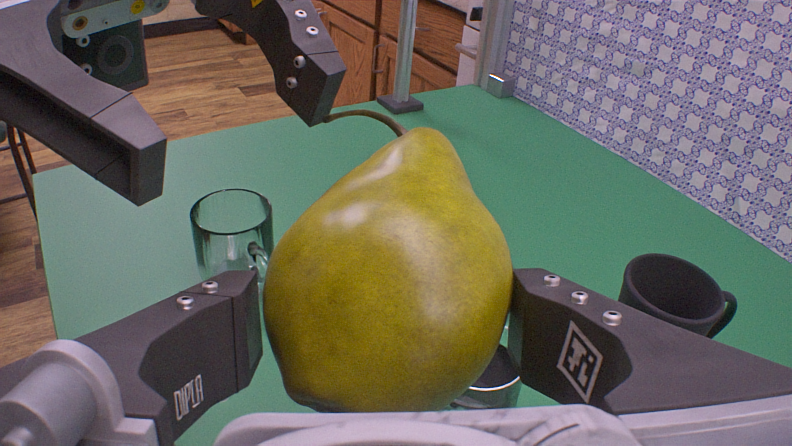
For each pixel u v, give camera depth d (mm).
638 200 802
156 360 112
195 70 3257
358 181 161
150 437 81
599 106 926
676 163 829
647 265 487
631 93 865
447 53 1681
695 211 792
